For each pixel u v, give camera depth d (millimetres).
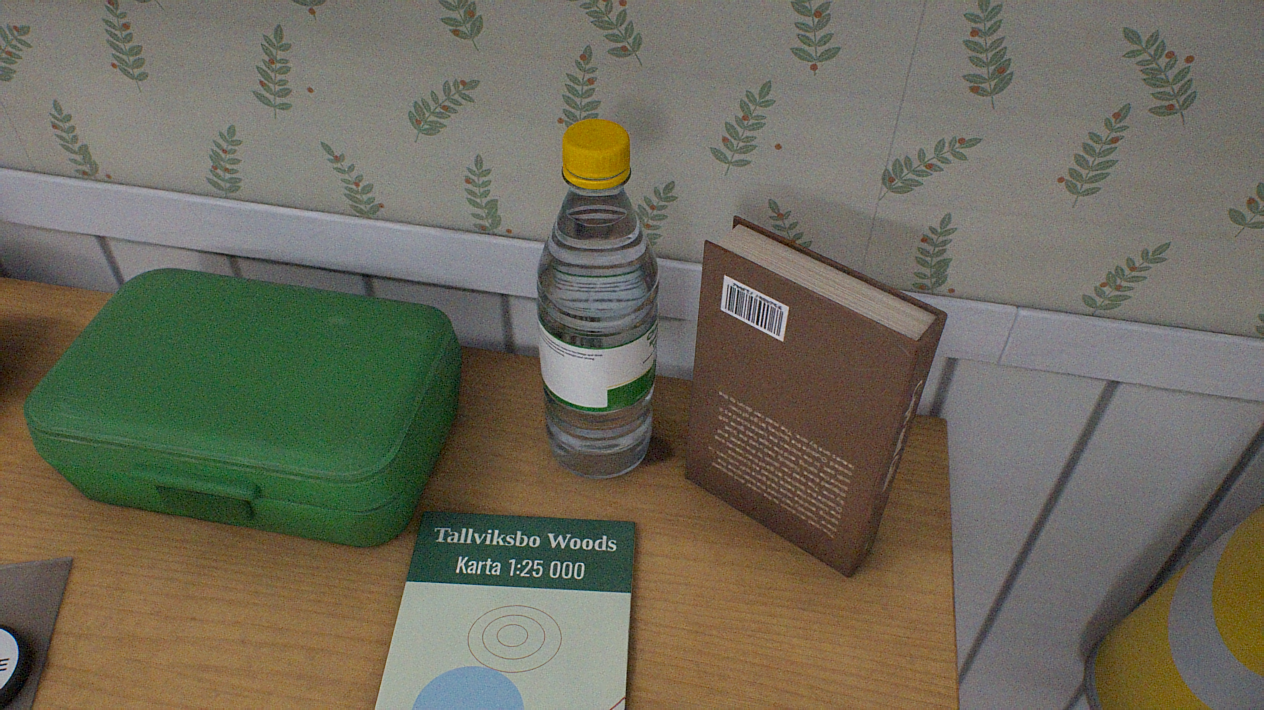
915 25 473
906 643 516
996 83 486
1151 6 448
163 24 554
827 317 441
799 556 552
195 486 514
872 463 477
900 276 578
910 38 478
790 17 482
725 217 572
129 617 519
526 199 591
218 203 633
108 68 582
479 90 544
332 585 534
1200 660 593
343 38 538
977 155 515
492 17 512
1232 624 558
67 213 665
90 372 539
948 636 519
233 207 632
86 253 698
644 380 541
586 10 500
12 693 483
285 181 617
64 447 525
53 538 553
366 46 539
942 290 579
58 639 510
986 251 555
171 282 592
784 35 489
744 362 494
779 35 490
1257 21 444
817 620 524
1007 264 558
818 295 437
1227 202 507
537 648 504
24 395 627
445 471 590
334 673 499
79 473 539
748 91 514
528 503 574
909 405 454
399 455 516
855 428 470
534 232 607
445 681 490
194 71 572
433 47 531
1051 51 470
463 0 509
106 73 585
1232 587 555
